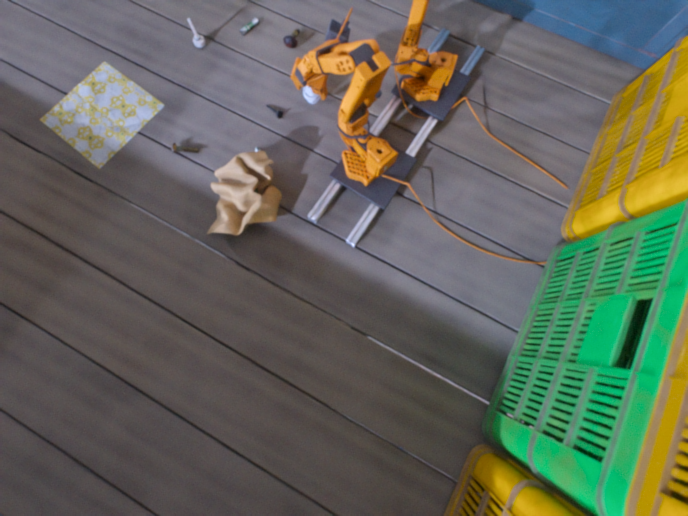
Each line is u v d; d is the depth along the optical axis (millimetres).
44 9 824
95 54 791
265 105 759
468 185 712
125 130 742
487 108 758
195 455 585
